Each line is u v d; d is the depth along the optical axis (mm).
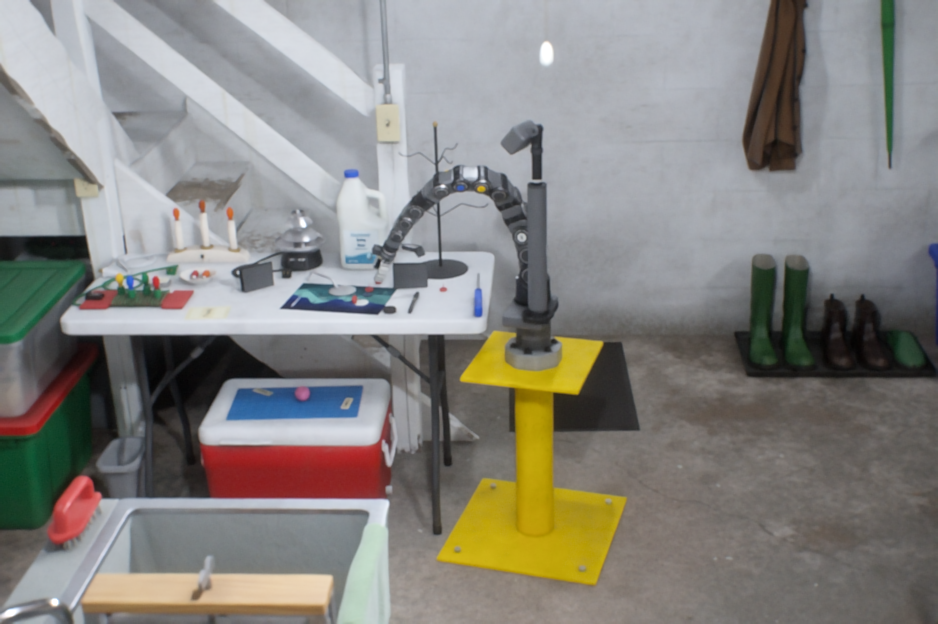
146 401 3827
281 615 2476
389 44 4781
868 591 3534
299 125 4927
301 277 3843
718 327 5145
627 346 5085
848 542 3758
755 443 4322
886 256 4985
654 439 4367
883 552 3706
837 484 4062
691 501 3989
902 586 3553
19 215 4171
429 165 4958
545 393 3629
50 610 1922
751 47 4701
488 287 3724
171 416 4638
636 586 3581
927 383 4706
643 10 4672
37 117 3534
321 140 4945
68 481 4148
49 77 3577
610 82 4785
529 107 4842
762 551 3725
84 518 2312
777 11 4540
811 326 5118
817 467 4163
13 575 3733
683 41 4708
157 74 4886
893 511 3908
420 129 4903
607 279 5098
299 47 3825
